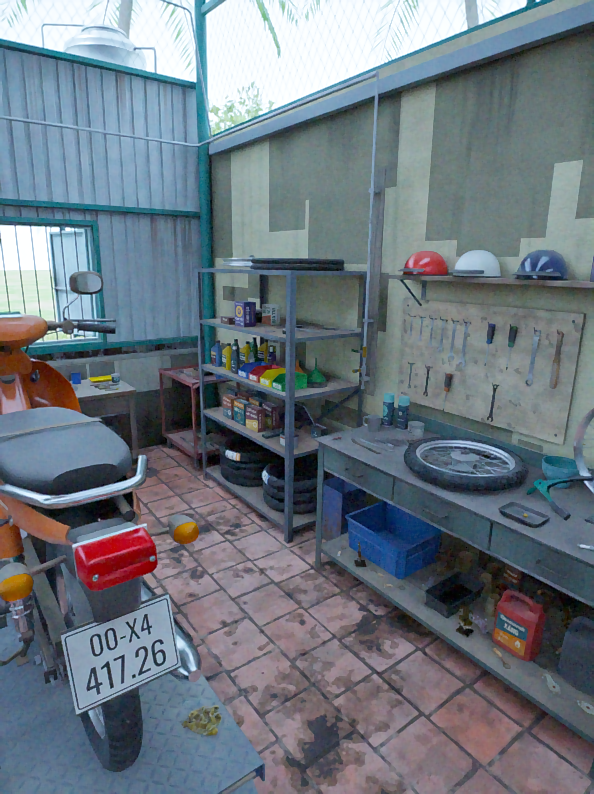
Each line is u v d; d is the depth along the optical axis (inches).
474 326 102.30
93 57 155.92
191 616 100.98
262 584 111.66
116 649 33.61
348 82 111.65
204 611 102.54
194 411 165.56
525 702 81.19
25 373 71.73
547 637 86.90
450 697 82.35
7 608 48.75
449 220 104.05
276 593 108.66
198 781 45.45
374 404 130.62
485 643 85.94
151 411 191.76
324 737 74.94
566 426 90.16
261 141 153.61
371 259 117.15
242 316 134.39
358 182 123.34
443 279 96.54
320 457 109.66
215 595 107.65
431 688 84.08
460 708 80.13
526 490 84.87
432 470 85.29
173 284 188.75
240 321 135.53
